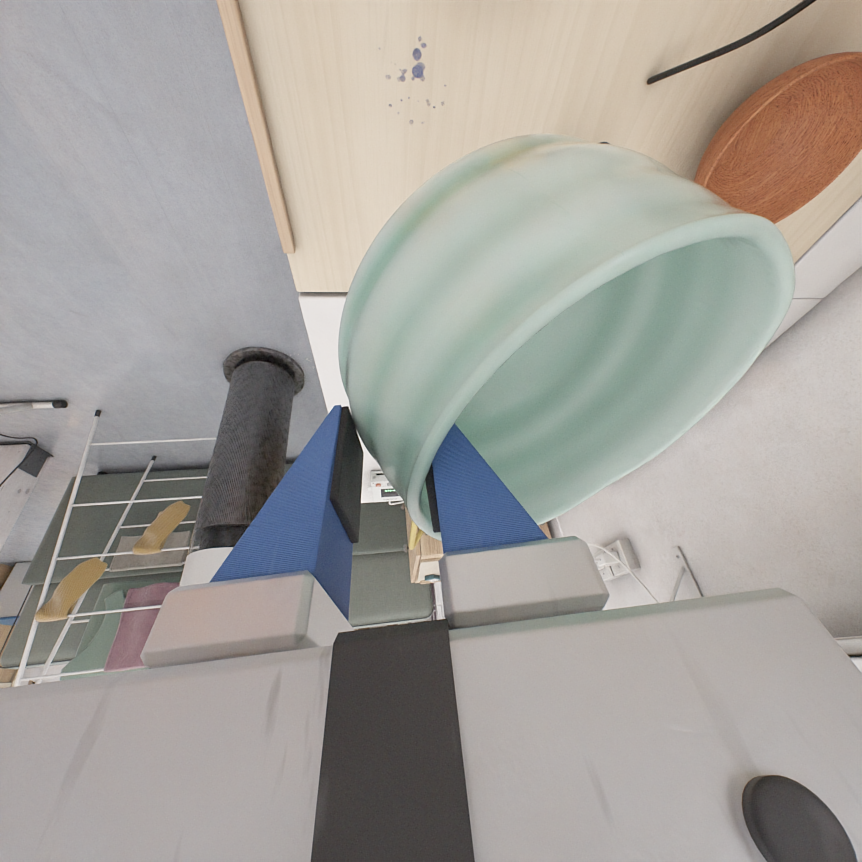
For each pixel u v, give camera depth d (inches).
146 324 49.56
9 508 63.63
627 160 2.84
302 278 14.68
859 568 18.47
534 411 6.70
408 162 11.71
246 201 38.41
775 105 11.27
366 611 68.06
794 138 11.89
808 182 12.14
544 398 6.69
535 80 10.38
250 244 42.19
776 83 9.71
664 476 31.06
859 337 18.04
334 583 2.96
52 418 63.18
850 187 14.10
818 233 15.66
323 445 3.51
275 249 43.01
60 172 34.55
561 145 3.06
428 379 2.69
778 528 22.20
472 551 2.42
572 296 2.16
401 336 2.94
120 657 49.19
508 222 2.60
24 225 37.92
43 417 62.71
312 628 2.28
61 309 46.30
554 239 2.38
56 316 47.03
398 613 68.41
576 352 6.34
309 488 3.12
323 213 12.71
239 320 50.73
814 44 10.41
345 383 4.29
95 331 49.57
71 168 34.39
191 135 33.37
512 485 6.00
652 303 5.03
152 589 53.78
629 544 35.72
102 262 41.99
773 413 22.17
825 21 10.03
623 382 5.79
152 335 51.17
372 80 9.99
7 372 53.71
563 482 5.88
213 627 2.20
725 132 10.57
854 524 18.58
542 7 9.21
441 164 11.87
